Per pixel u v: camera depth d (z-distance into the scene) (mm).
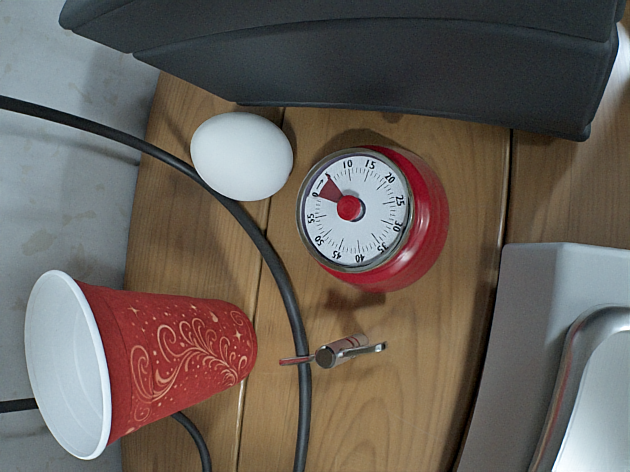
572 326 84
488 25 82
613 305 75
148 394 144
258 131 179
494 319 136
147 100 285
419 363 178
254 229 220
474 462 125
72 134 235
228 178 180
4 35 168
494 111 137
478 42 90
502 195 163
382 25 98
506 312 127
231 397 231
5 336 206
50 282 153
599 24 57
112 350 130
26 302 220
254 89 183
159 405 154
